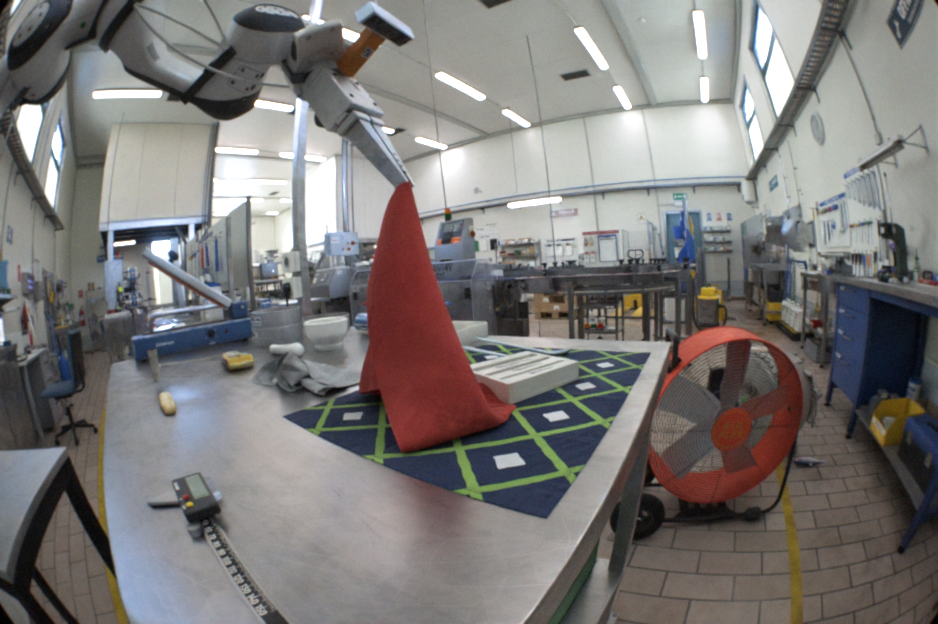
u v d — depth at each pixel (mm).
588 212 8977
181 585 108
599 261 4330
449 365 331
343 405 439
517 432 341
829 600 341
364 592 142
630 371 488
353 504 229
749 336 975
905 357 836
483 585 150
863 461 845
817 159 2286
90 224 5144
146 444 270
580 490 232
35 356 1179
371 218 11822
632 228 8388
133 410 361
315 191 11181
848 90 1140
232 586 124
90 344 5294
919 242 733
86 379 3073
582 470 259
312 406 434
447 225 4027
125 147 4322
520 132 9667
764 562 688
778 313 4012
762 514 932
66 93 1920
